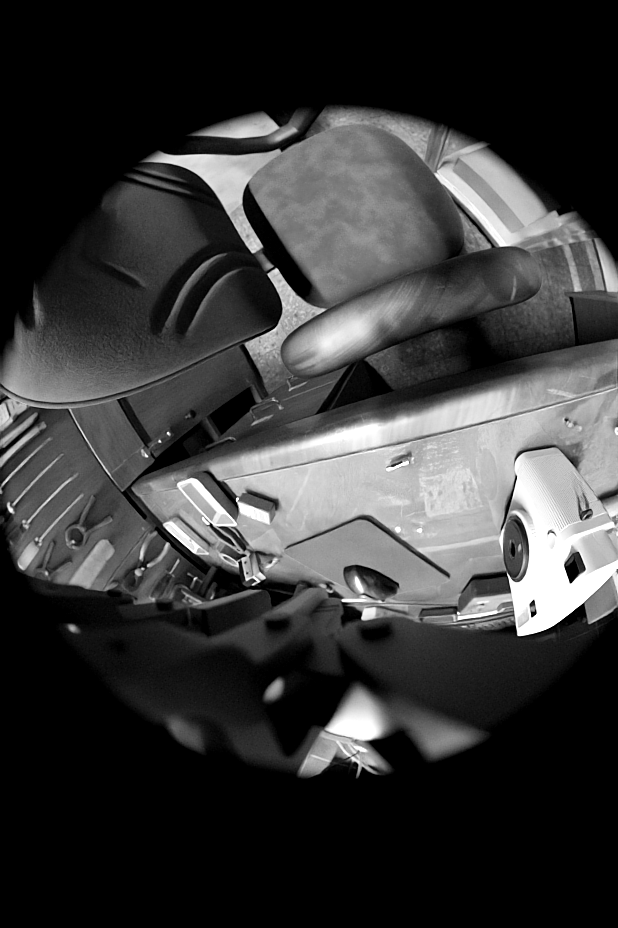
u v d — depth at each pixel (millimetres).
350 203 277
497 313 632
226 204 525
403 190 231
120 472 409
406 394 172
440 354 802
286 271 396
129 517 402
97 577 267
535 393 117
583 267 322
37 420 206
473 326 697
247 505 246
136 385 157
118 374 132
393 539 239
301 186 262
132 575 346
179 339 175
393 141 152
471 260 127
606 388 86
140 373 152
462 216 451
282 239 346
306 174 240
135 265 130
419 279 150
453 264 135
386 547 251
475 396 136
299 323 875
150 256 142
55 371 80
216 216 216
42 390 75
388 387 943
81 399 112
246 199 290
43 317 58
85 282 88
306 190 268
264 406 720
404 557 256
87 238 72
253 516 256
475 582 255
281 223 323
